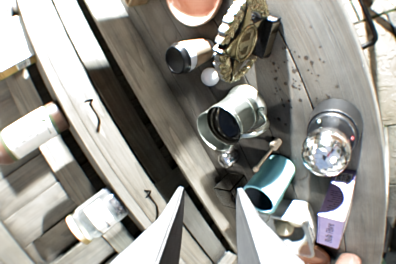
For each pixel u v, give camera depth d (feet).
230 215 2.251
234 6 0.679
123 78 2.101
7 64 0.963
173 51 1.149
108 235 1.646
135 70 1.776
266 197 1.413
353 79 0.805
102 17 1.613
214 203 2.133
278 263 0.181
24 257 1.220
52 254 1.453
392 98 2.387
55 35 1.350
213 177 2.167
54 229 1.503
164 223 0.252
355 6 2.116
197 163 2.065
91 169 1.808
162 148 2.287
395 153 2.709
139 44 1.824
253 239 0.222
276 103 1.231
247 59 0.963
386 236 3.055
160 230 0.239
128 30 1.766
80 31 1.768
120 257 0.191
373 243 1.115
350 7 2.185
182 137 1.996
